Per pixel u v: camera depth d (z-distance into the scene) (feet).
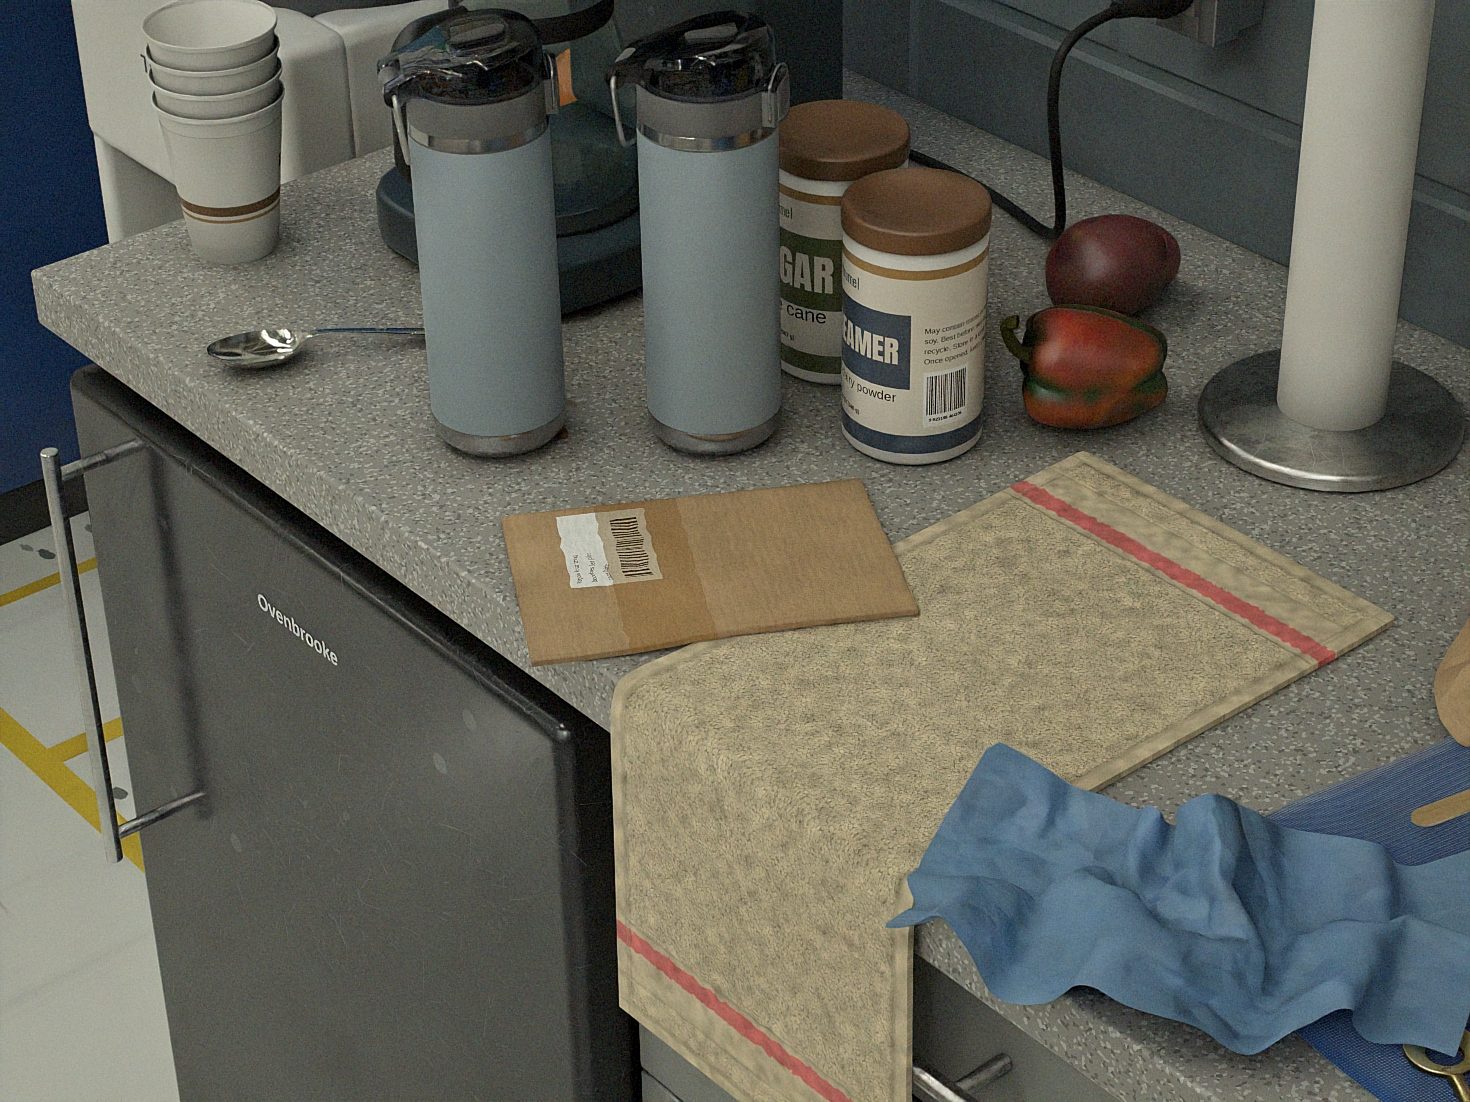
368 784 6.159
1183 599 5.377
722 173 5.491
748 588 5.418
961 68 7.068
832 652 5.254
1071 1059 4.563
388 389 6.082
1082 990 4.524
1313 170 5.549
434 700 5.787
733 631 5.290
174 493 6.379
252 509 6.130
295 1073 7.054
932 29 7.097
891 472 5.783
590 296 6.294
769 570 5.470
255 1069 7.246
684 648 5.271
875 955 4.837
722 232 5.555
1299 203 5.625
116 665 6.991
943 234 5.527
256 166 6.428
